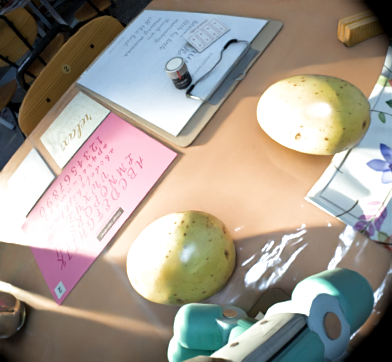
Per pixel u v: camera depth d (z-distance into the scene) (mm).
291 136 189
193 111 293
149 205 268
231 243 174
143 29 442
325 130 169
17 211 373
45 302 270
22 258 320
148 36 421
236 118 269
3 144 2211
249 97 274
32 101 499
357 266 163
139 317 217
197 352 87
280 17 311
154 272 170
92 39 547
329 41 260
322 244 181
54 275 280
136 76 379
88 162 343
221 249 166
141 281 177
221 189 239
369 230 168
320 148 180
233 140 258
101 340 221
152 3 494
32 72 1348
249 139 250
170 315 207
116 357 208
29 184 387
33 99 500
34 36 1140
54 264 288
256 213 215
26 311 276
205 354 87
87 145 358
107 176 314
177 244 169
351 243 171
